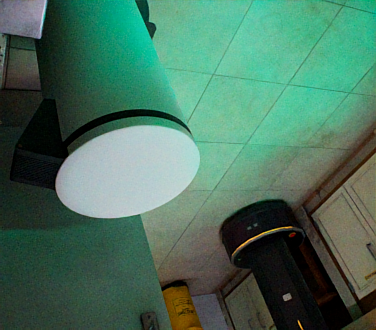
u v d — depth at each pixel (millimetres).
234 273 3640
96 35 1047
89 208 1026
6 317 1011
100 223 1267
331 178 2718
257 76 1841
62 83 993
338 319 3071
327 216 2734
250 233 2615
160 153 932
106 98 909
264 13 1589
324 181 2770
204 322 3664
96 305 1096
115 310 1103
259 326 3322
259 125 2116
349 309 2563
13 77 1506
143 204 1076
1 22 430
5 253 1116
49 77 1053
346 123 2315
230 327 3668
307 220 2890
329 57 1871
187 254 3075
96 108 897
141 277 1189
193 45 1614
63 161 886
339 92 2085
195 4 1478
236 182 2481
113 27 1079
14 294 1052
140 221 1316
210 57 1684
